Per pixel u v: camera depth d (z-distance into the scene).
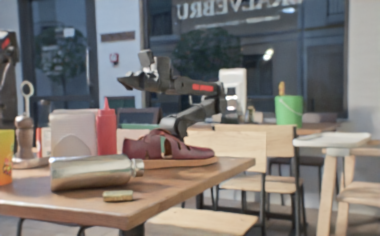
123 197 0.829
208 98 1.656
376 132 3.408
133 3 4.390
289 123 2.648
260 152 1.760
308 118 3.561
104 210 0.766
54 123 1.263
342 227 2.048
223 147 1.848
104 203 0.817
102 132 1.147
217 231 1.576
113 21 4.517
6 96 1.562
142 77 1.307
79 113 1.223
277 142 2.204
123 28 4.463
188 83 1.486
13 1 5.157
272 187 2.324
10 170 1.048
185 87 1.467
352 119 3.480
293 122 2.646
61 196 0.890
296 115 2.646
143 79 1.301
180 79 1.446
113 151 1.157
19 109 5.212
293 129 2.154
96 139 1.204
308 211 3.546
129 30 4.430
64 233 3.096
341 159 3.532
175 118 1.445
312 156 3.502
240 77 2.783
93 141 1.199
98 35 4.617
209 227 1.626
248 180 2.526
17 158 1.286
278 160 3.305
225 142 1.846
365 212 3.475
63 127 1.248
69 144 1.236
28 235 3.089
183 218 1.752
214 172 1.127
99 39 4.613
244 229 1.597
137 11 4.373
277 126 2.186
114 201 0.831
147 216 0.790
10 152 1.043
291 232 2.838
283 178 2.576
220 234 1.542
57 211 0.802
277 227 3.120
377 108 3.397
